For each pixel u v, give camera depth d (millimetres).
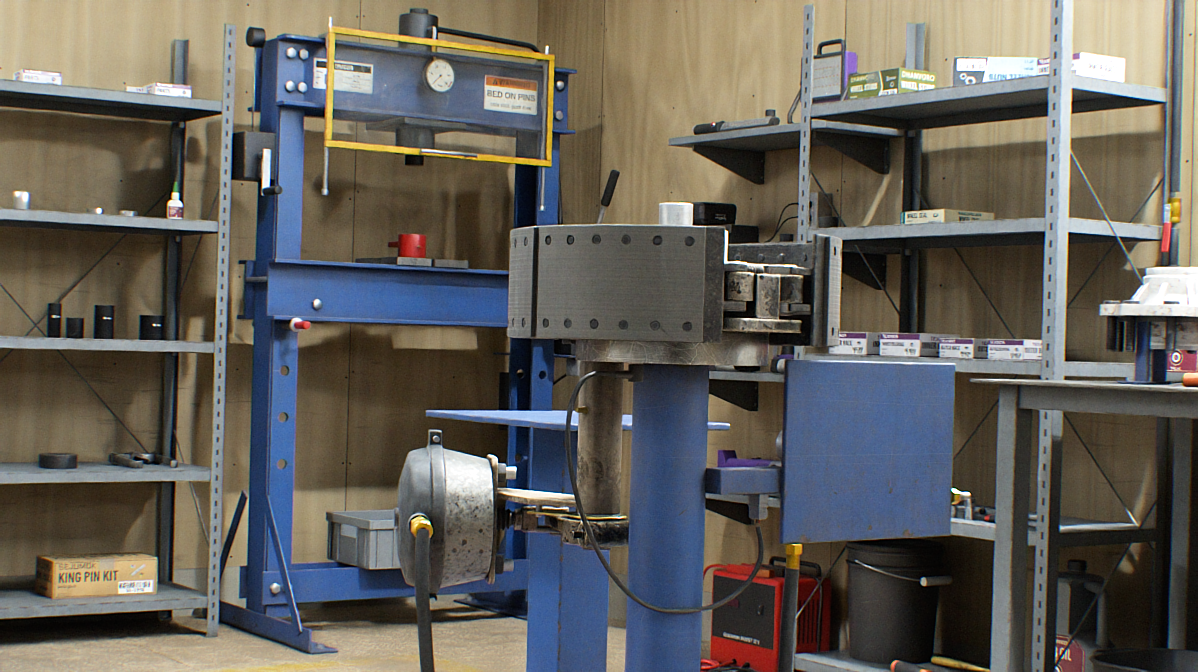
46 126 5702
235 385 6067
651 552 2182
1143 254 4448
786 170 5544
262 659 5232
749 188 5685
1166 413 3564
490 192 6599
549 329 2090
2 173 5628
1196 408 3507
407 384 6424
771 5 5619
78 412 5773
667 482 2179
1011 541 3874
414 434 6442
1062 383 3712
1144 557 4422
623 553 6179
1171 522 4360
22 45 5655
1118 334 3966
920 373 2357
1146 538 4317
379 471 6368
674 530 2179
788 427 2236
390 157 6373
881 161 5183
